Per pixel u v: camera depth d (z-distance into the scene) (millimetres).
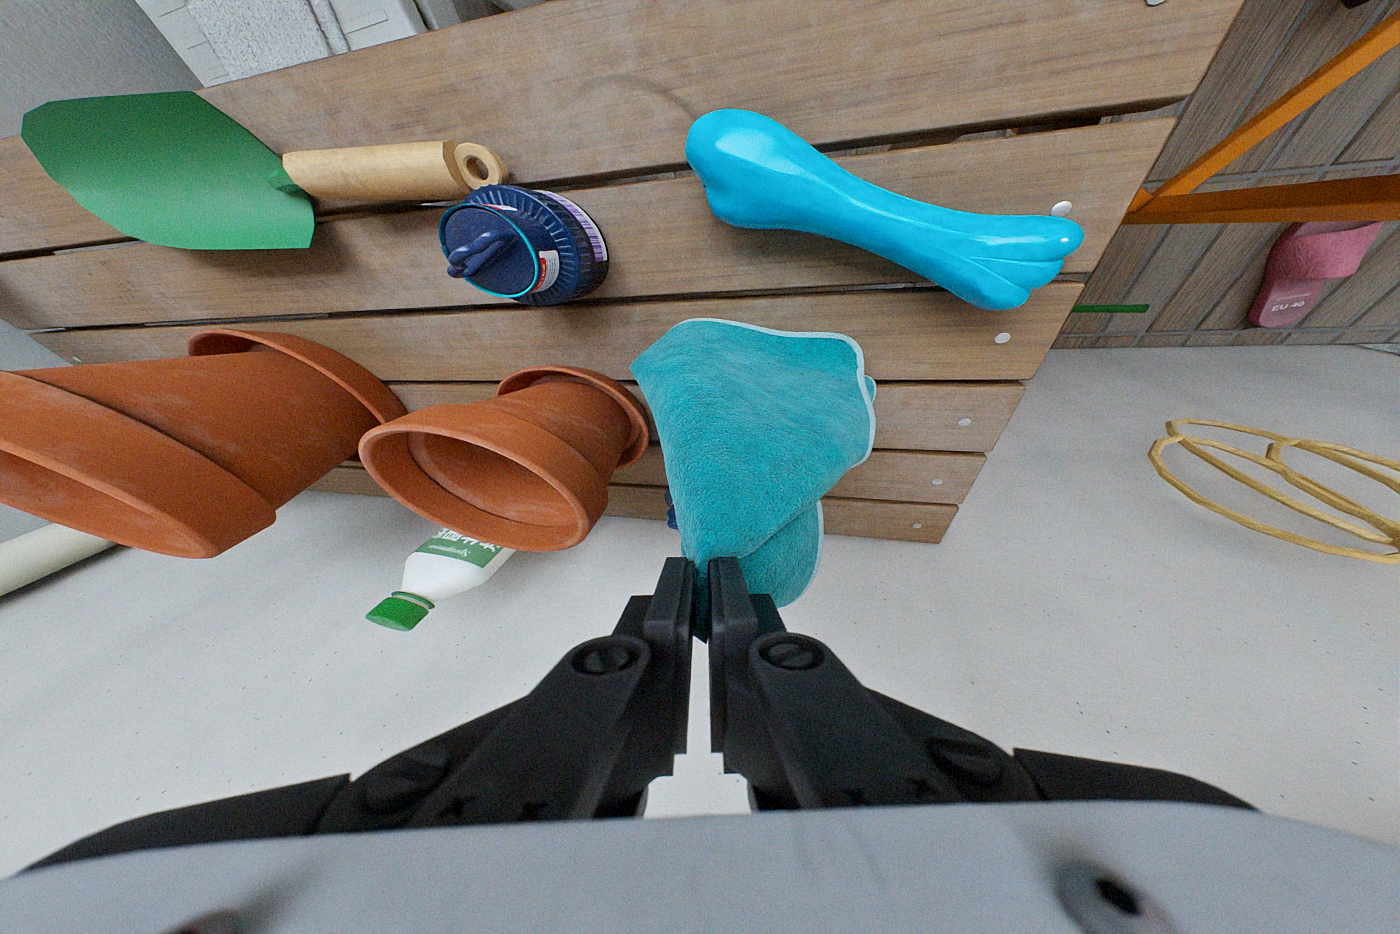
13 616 348
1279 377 591
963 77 132
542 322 237
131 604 350
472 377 283
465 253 145
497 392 260
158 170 200
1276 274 621
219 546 230
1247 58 487
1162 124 131
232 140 183
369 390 290
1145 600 278
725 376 167
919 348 205
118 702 268
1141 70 124
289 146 189
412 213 202
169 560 402
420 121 171
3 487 231
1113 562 309
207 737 243
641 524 396
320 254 231
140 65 448
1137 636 255
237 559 395
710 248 187
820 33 131
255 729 245
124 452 186
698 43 138
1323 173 549
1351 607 261
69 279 286
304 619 320
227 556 401
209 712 257
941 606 286
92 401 186
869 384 211
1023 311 182
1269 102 510
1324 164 543
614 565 348
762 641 56
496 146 173
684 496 115
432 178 166
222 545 232
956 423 235
